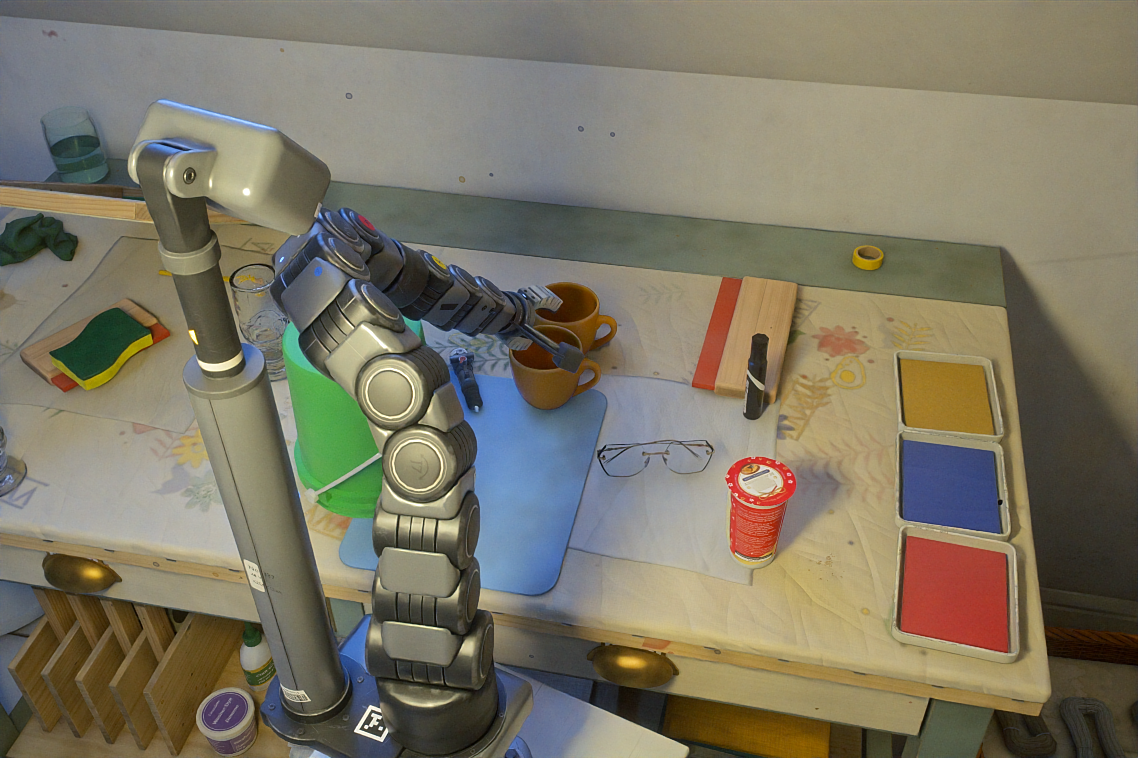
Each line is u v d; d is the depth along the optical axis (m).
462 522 0.839
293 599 0.862
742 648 1.156
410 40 1.657
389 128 1.788
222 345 0.715
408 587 0.855
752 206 1.740
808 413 1.403
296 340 1.202
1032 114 1.557
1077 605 2.127
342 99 1.772
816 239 1.696
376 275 0.993
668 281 1.617
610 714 1.181
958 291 1.592
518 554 1.236
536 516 1.277
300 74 1.759
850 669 1.141
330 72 1.745
